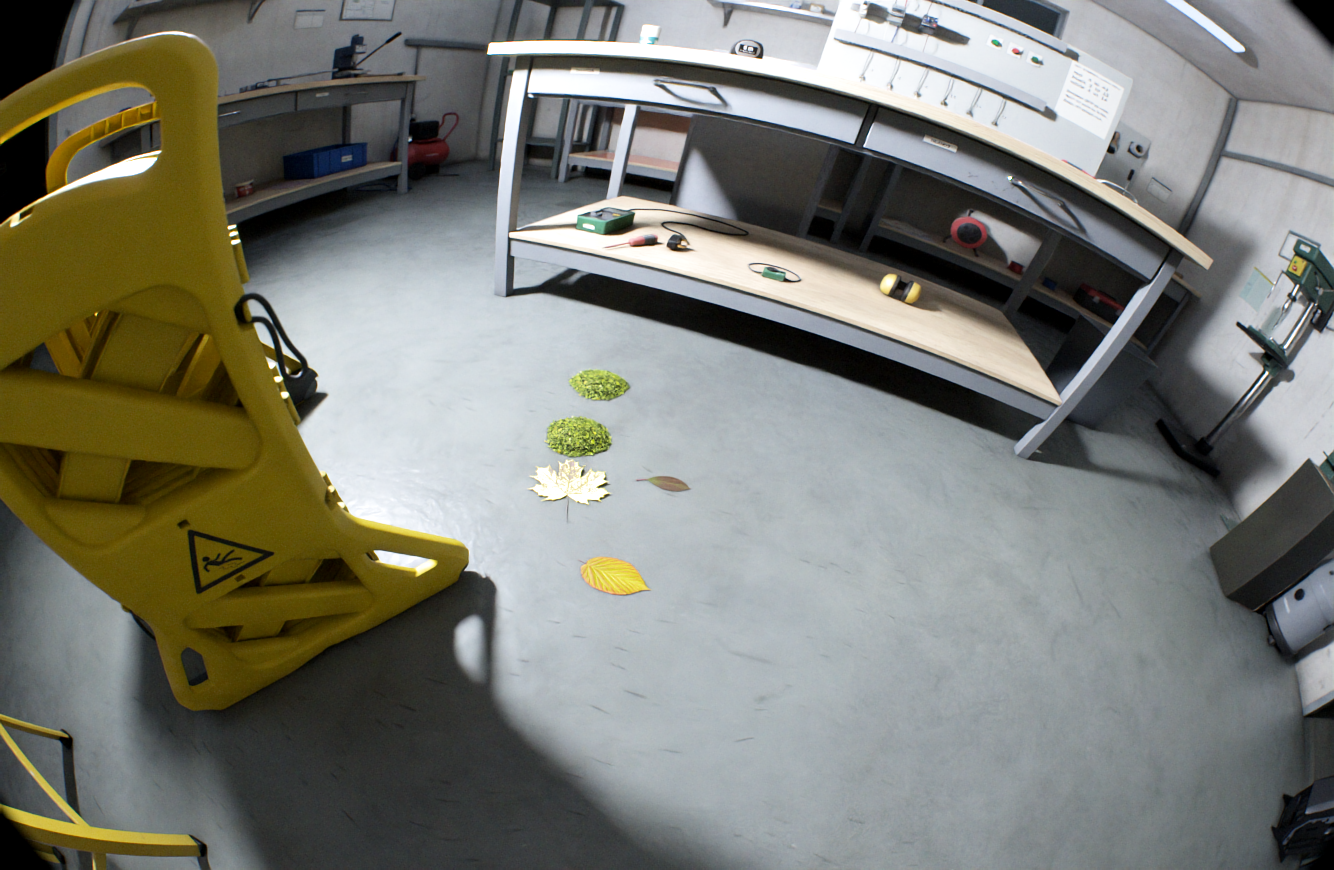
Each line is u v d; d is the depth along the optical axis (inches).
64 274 3.97
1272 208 42.30
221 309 8.43
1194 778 16.72
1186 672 26.97
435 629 23.88
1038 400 44.25
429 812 15.52
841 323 46.11
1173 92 50.84
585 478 34.96
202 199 6.16
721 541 33.03
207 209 6.47
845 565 33.17
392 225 72.16
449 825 15.24
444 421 36.83
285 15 38.61
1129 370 51.33
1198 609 34.13
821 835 17.69
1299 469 29.06
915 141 30.62
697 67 30.61
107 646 13.82
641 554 31.00
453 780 17.35
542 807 17.33
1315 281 29.63
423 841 14.05
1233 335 64.39
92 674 11.64
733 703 23.95
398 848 13.25
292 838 11.26
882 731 23.29
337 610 19.89
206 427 10.13
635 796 18.75
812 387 51.03
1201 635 30.94
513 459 35.22
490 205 87.50
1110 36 48.30
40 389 4.67
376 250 62.17
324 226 69.89
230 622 14.30
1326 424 34.22
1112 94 29.83
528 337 48.54
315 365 39.02
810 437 44.07
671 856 16.16
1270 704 21.23
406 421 35.95
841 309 46.51
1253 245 53.21
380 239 66.07
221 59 35.28
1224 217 62.33
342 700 18.90
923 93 41.50
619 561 30.12
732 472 38.56
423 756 17.94
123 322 6.79
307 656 19.24
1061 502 44.39
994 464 47.10
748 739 22.27
